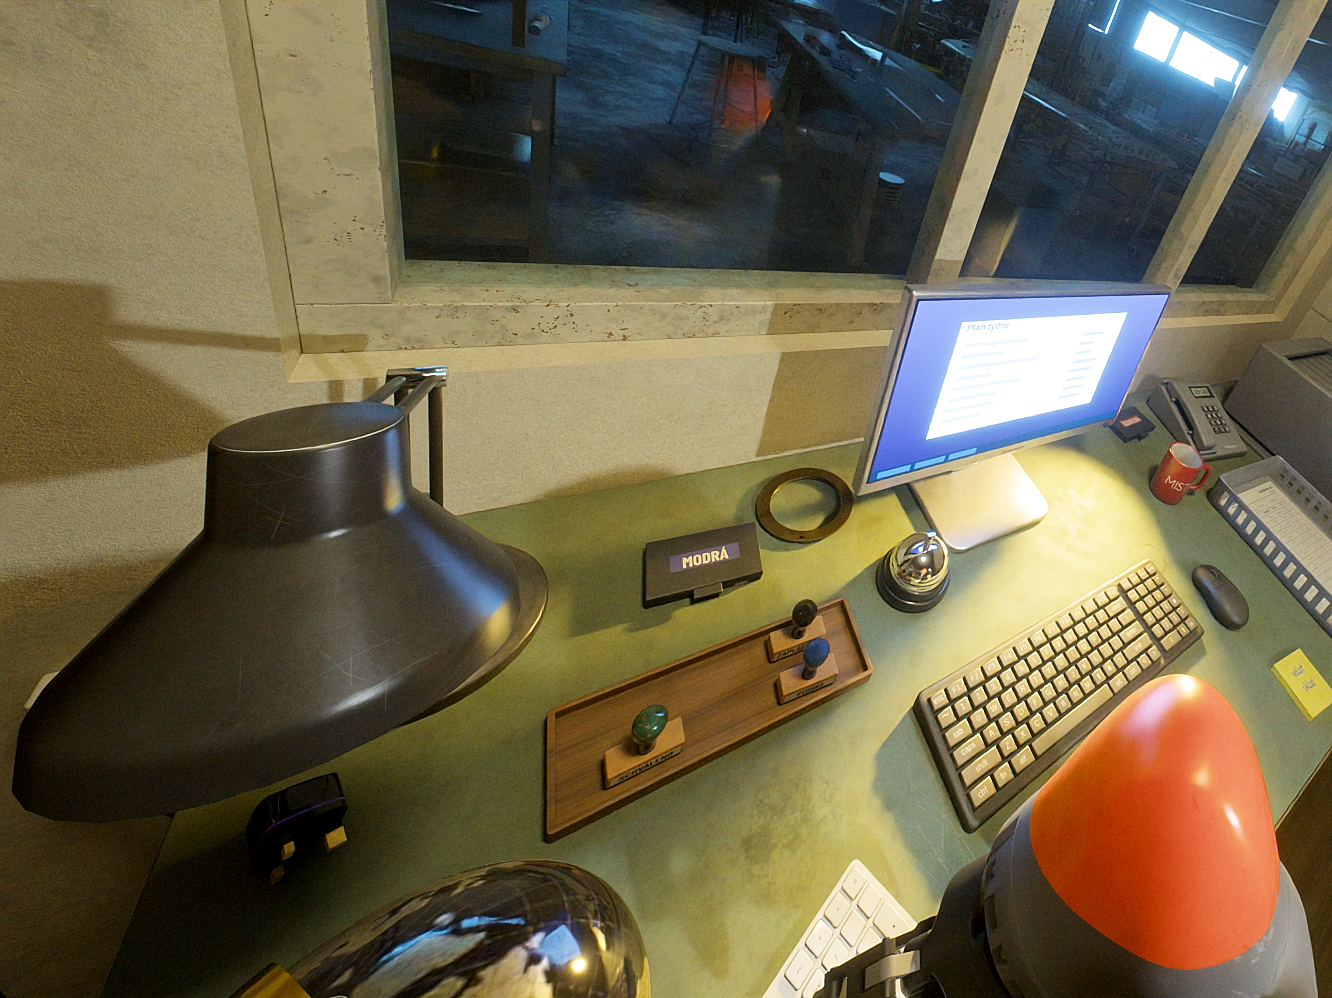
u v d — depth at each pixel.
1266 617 0.943
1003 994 0.343
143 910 0.359
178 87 0.372
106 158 0.370
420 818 0.432
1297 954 0.311
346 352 0.523
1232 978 0.289
